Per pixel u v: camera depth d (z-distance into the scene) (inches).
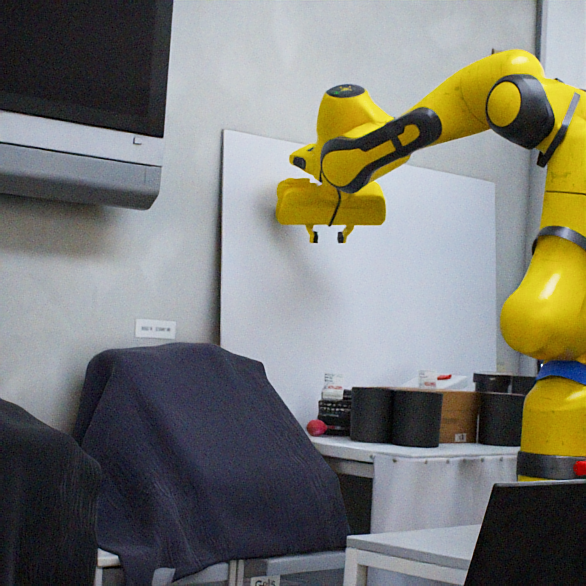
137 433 86.52
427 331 116.27
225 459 86.86
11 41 84.12
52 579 74.82
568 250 81.25
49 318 91.60
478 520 94.53
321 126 98.73
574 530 42.11
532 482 40.30
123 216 95.59
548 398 81.95
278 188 102.08
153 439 86.32
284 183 102.06
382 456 91.12
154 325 97.70
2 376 89.18
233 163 101.92
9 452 73.45
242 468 86.99
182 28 98.66
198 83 99.87
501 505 39.65
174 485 84.28
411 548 79.29
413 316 115.11
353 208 103.15
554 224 81.95
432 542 82.07
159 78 92.28
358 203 103.06
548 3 128.68
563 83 84.87
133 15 90.56
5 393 89.37
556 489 40.94
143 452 85.71
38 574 74.15
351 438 98.86
